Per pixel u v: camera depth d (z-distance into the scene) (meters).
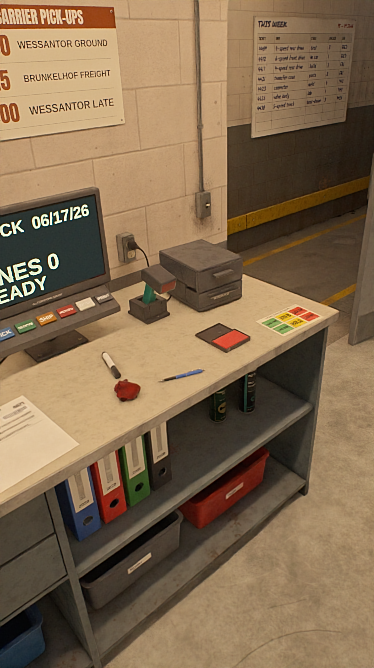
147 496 1.524
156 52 1.619
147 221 1.851
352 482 2.199
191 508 1.855
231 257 1.686
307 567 1.842
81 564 1.324
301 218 5.285
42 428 1.181
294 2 4.100
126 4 1.491
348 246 4.839
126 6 1.493
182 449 1.702
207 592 1.770
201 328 1.587
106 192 1.687
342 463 2.303
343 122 5.171
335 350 3.173
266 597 1.745
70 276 1.461
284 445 2.119
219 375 1.352
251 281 1.899
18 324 1.366
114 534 1.405
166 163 1.813
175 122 1.773
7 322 1.367
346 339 3.288
